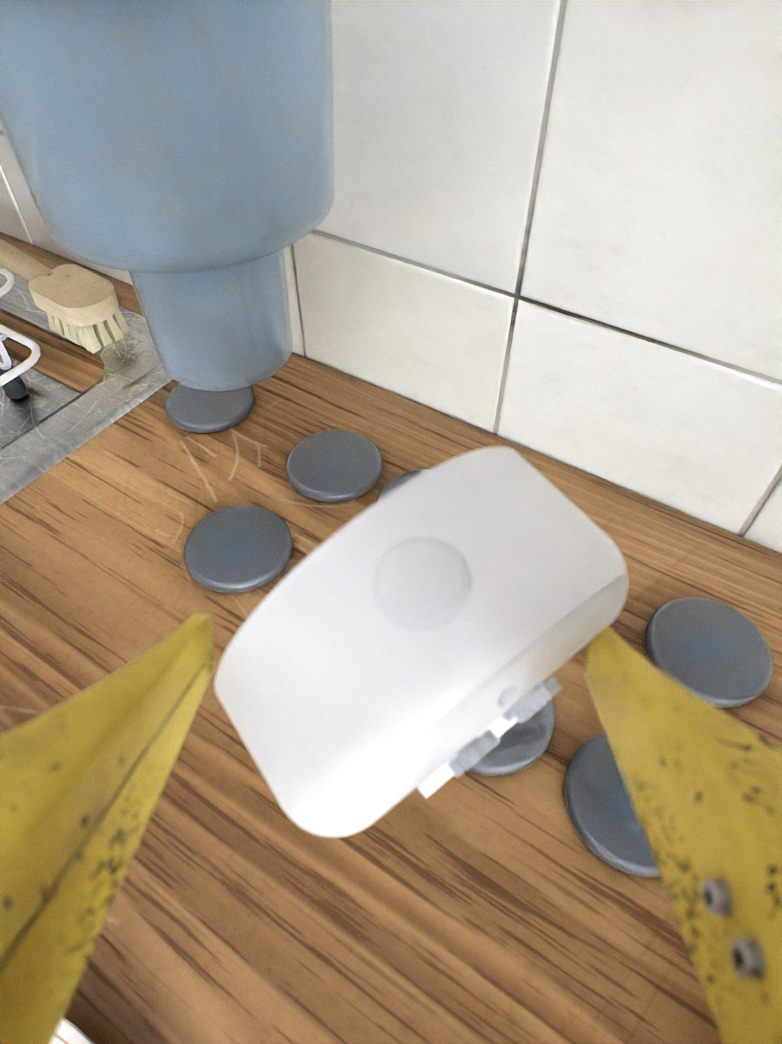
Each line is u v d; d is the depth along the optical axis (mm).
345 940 239
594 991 229
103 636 322
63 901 77
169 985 230
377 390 443
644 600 333
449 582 111
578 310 330
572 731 289
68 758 86
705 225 272
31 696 302
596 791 266
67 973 78
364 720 108
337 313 426
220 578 335
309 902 247
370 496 380
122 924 243
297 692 115
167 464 398
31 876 71
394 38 293
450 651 107
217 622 326
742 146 247
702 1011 225
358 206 363
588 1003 226
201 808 269
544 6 254
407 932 241
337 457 390
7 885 67
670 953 236
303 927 242
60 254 567
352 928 242
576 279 319
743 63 231
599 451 380
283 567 345
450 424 421
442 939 239
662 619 318
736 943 70
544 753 283
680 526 365
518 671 109
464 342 384
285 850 259
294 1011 226
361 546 115
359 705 109
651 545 356
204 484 387
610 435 368
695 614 319
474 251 341
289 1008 226
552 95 273
